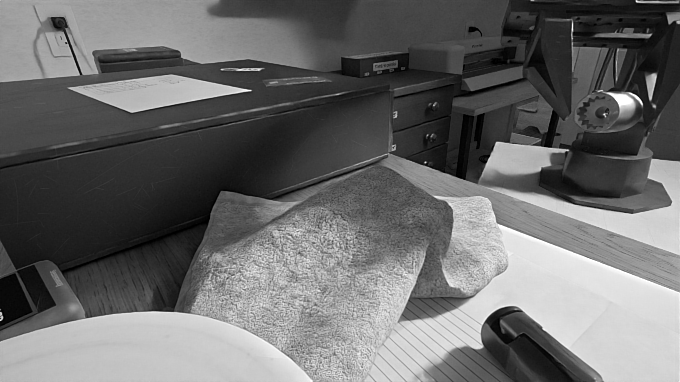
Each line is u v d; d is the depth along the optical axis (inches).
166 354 4.28
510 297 10.78
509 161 34.48
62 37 36.80
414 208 11.17
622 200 26.44
